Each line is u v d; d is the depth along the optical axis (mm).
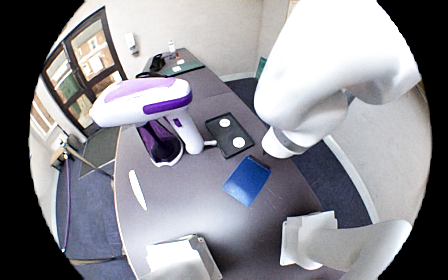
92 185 922
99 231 579
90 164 649
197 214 255
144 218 228
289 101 76
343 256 57
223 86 596
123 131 408
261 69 2202
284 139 155
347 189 1038
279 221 244
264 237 222
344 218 818
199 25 1257
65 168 877
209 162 343
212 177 316
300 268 152
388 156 522
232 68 2218
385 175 557
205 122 411
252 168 326
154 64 765
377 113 603
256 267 173
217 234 228
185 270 110
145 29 909
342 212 872
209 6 1022
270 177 318
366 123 785
